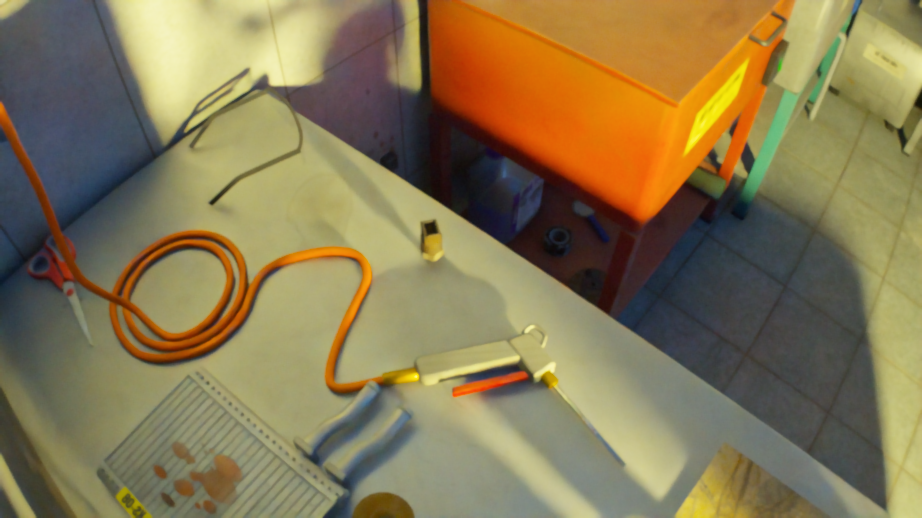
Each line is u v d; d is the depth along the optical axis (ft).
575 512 1.872
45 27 1.969
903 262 5.960
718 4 3.436
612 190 3.556
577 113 3.351
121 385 2.107
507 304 2.318
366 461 1.975
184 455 1.854
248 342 2.223
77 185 2.536
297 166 2.731
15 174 2.216
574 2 3.348
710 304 5.666
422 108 4.400
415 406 2.088
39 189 1.607
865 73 7.021
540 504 1.891
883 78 6.846
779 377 5.210
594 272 5.067
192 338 2.193
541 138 3.685
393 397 2.107
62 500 1.786
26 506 1.230
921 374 5.138
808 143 7.030
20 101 2.058
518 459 1.979
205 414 1.954
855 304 5.643
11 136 1.471
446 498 1.905
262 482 1.824
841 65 7.238
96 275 2.396
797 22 4.409
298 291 2.351
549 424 2.048
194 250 2.466
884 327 5.474
